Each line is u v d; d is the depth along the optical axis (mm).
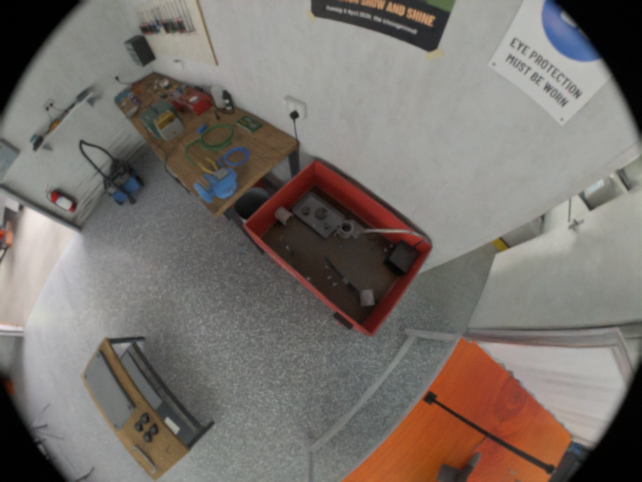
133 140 1950
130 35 1006
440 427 708
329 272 1056
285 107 847
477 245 721
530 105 262
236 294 1671
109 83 1212
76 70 808
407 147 645
